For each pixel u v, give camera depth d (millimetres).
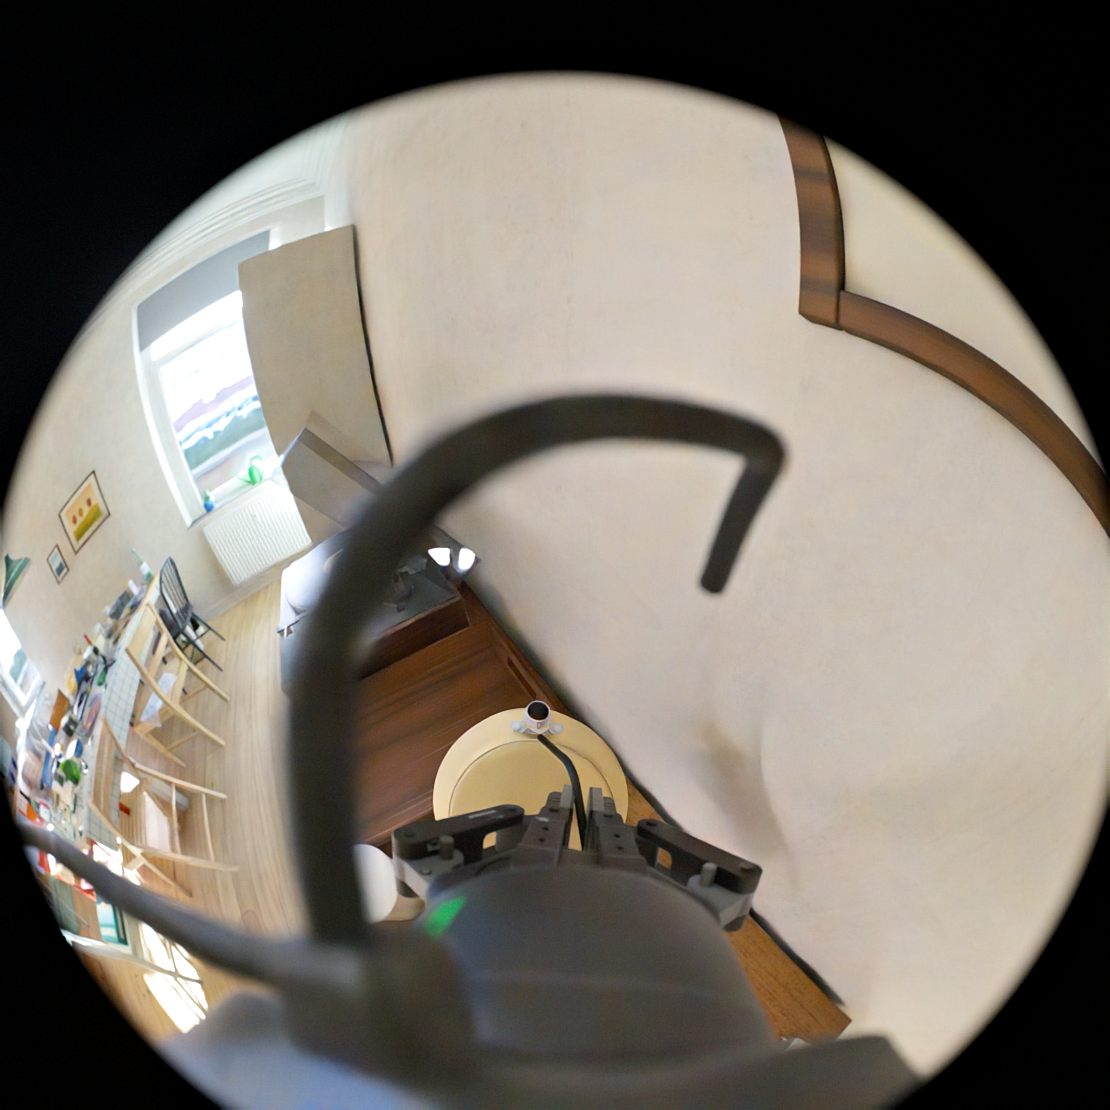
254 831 1062
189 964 451
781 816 240
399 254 308
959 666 88
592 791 174
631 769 479
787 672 192
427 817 395
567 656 494
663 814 453
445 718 527
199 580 1853
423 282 308
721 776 298
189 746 1300
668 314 133
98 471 639
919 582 99
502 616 689
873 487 102
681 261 102
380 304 494
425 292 320
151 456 1023
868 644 135
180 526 1513
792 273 67
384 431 1007
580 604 392
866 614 131
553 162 75
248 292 335
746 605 201
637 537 261
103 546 962
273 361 563
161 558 1491
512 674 577
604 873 55
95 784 340
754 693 224
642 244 107
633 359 172
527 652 652
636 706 386
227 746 1338
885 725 136
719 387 141
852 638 143
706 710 281
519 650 624
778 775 230
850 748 163
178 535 1533
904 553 101
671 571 247
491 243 180
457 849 110
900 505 94
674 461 195
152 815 935
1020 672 54
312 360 643
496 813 131
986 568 64
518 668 551
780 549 162
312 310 524
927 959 86
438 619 576
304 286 445
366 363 755
